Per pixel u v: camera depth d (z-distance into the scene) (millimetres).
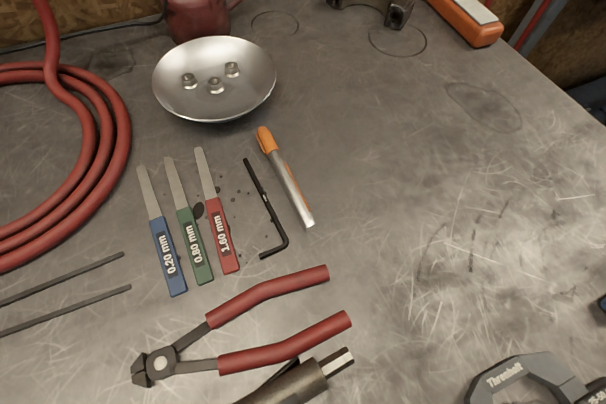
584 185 375
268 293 292
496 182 374
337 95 436
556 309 305
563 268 325
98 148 382
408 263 323
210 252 323
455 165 384
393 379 273
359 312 299
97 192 337
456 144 400
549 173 382
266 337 286
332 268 319
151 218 337
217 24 454
